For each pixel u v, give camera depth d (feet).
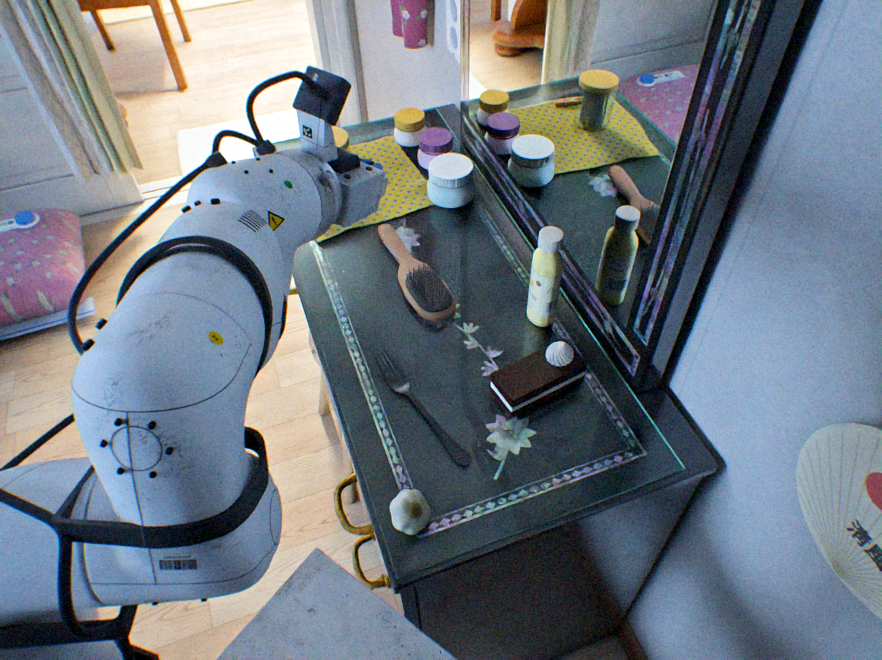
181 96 9.149
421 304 3.211
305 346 6.169
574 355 2.906
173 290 1.090
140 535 1.025
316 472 5.307
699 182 2.123
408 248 3.603
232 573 1.105
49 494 1.104
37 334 6.324
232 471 1.046
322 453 5.419
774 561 2.610
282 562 4.830
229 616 4.587
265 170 1.614
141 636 4.511
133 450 0.956
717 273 2.443
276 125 8.576
